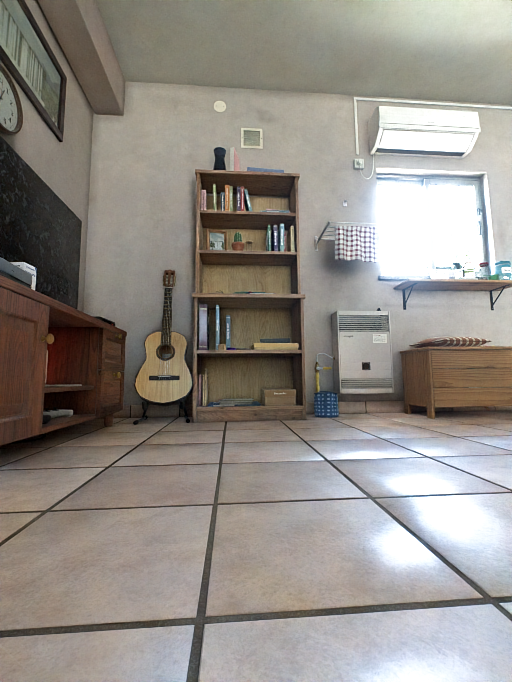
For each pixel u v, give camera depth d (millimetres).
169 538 545
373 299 2543
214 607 379
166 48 2323
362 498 722
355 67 2480
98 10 2055
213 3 2047
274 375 2398
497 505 669
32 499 730
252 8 2077
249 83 2607
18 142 1637
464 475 875
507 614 365
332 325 2456
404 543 520
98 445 1329
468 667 297
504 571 442
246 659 308
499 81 2608
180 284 2436
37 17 1796
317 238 2561
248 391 2370
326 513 639
